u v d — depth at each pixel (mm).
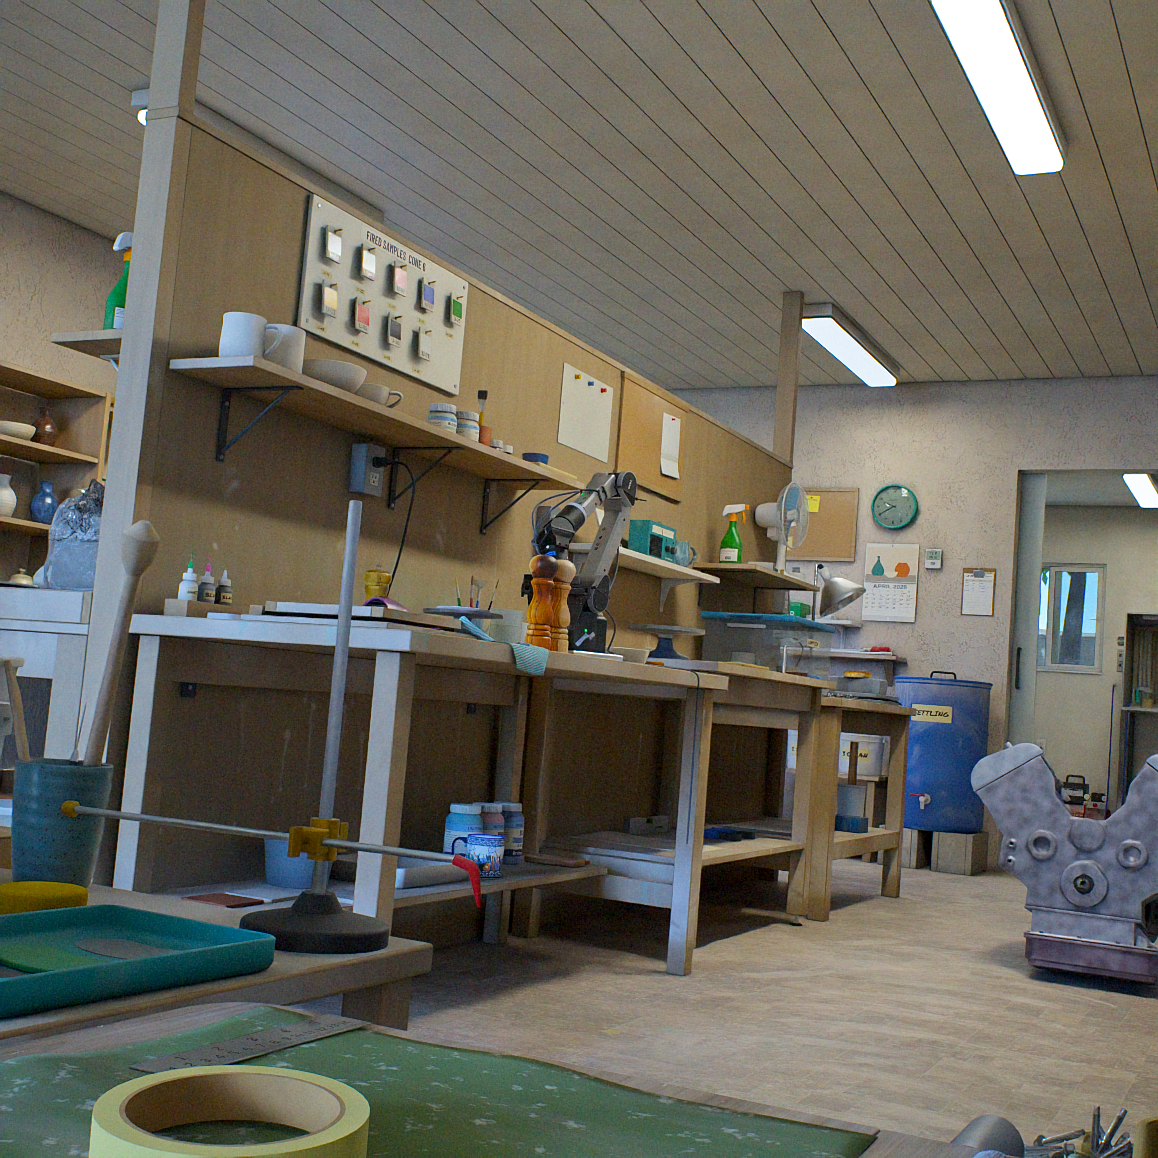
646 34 3949
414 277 3516
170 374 2797
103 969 813
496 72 4266
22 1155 522
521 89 4371
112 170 5378
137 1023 733
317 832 1048
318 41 4156
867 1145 620
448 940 3776
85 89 4643
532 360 4086
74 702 2742
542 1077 683
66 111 4838
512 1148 569
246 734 3030
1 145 5210
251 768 3047
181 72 2800
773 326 6781
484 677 3783
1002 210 5051
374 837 2420
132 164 5297
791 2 3709
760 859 4751
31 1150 528
